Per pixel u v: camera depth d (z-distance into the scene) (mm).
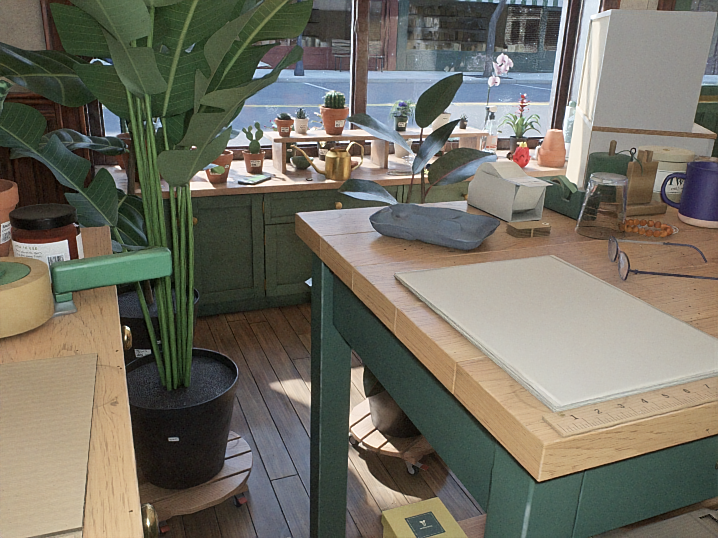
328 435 1182
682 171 1238
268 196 2650
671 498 651
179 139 1471
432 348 665
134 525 404
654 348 646
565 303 747
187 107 1384
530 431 517
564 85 3667
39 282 641
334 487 1231
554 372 592
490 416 571
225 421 1610
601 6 3384
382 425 1854
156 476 1597
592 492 597
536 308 730
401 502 1731
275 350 2519
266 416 2091
